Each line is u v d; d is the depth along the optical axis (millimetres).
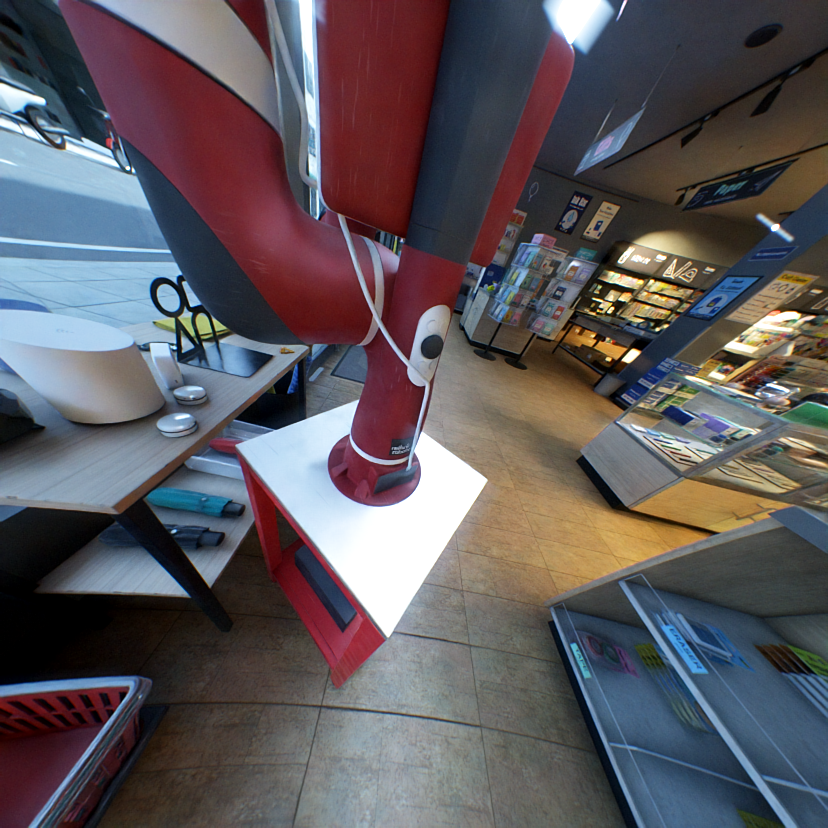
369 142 201
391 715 738
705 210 5406
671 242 5832
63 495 302
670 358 3262
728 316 3008
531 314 3865
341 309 269
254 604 835
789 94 2914
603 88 3179
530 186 5323
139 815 586
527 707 837
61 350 311
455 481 533
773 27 2423
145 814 587
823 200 2712
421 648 862
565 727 834
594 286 6171
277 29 182
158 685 688
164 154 178
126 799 594
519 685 869
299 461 463
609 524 1615
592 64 2952
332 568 346
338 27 168
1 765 542
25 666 658
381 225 242
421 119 210
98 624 718
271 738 666
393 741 709
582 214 5550
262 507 568
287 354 699
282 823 604
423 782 681
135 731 576
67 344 319
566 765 781
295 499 401
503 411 2522
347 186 210
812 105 3003
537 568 1220
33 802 523
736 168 4031
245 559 923
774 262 2816
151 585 592
